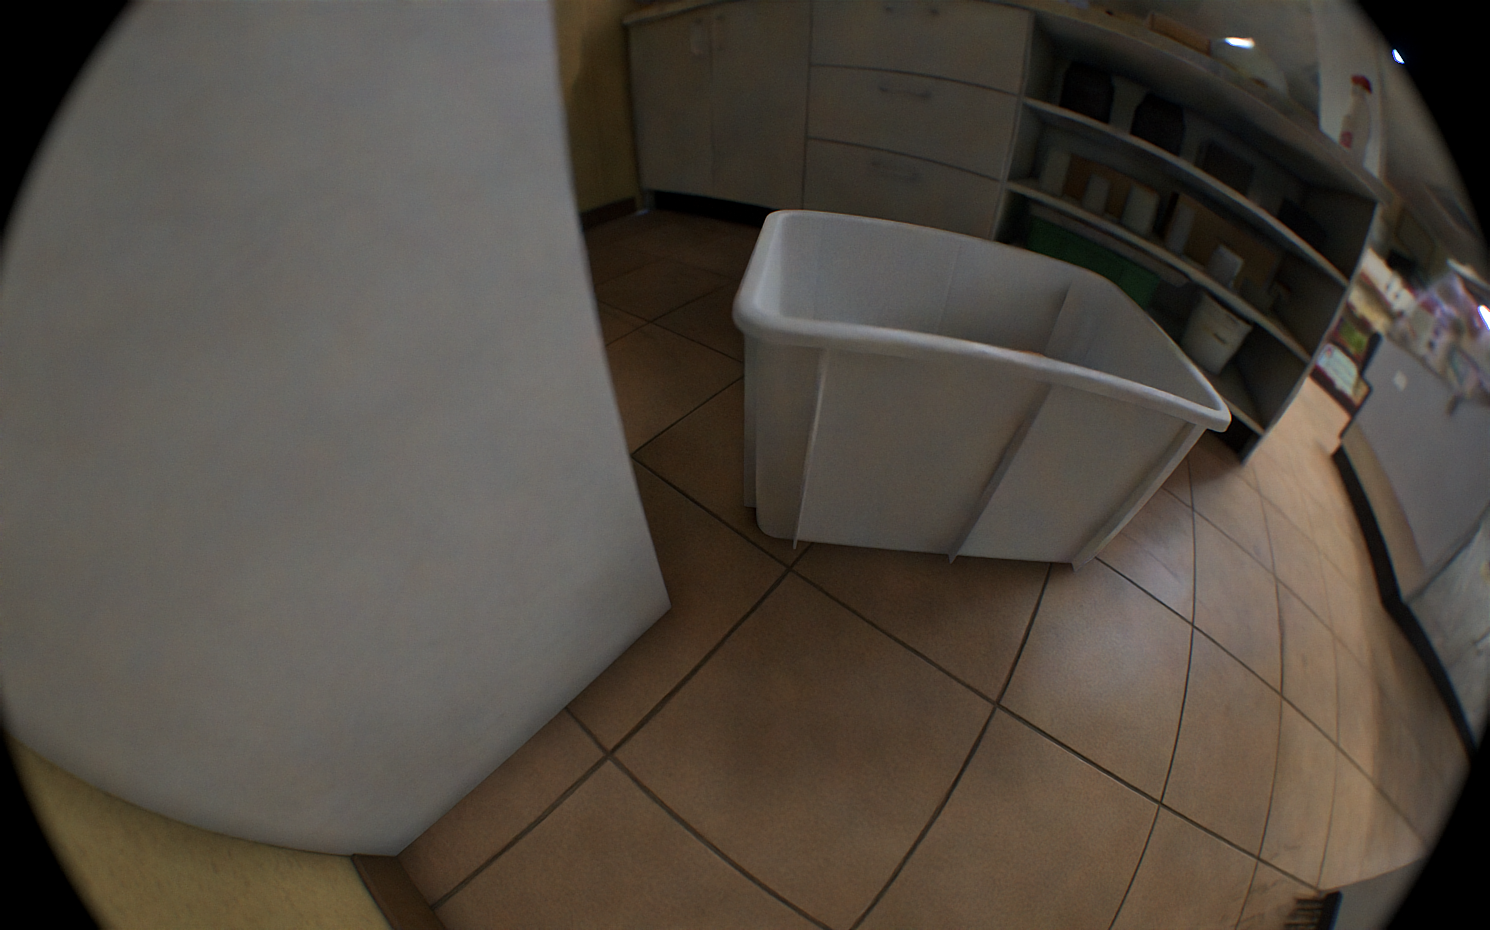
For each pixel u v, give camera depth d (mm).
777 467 487
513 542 275
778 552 579
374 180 107
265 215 77
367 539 181
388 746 239
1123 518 437
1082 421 369
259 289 89
